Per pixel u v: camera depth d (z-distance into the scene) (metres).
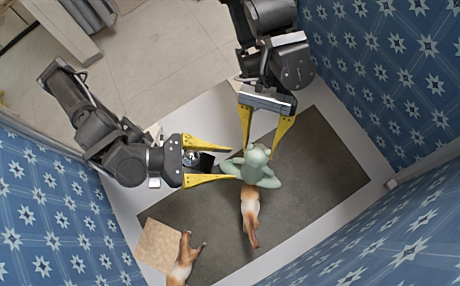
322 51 0.824
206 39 1.976
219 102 0.947
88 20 1.790
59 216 0.569
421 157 0.647
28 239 0.429
